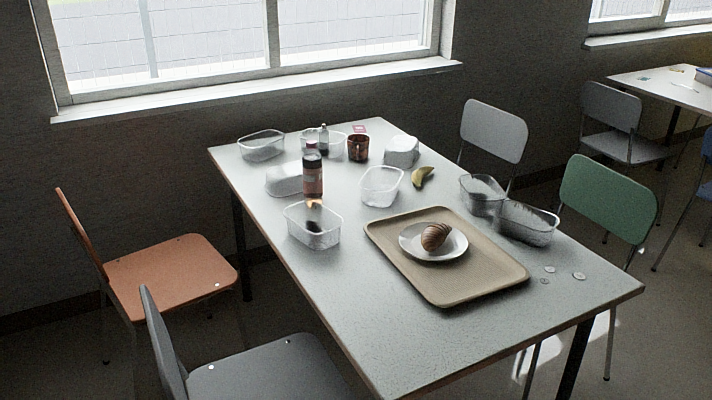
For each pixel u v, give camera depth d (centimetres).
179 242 200.6
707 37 369.3
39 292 218.2
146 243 232.2
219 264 188.8
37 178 198.4
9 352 210.2
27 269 211.5
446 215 165.8
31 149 192.9
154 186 222.5
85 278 225.4
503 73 289.6
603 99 269.8
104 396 192.6
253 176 188.7
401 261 144.4
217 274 183.7
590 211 188.3
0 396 191.0
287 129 241.0
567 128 337.3
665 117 387.5
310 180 165.5
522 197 331.1
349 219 163.9
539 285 136.5
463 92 281.8
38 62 181.7
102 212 216.5
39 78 184.1
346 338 119.0
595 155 365.0
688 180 355.6
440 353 115.3
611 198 180.3
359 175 190.5
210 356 211.3
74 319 228.3
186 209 234.3
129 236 226.9
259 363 148.3
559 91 318.1
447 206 167.8
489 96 292.2
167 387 97.6
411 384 107.7
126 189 217.2
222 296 243.9
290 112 238.0
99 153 205.6
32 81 183.4
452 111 284.0
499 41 278.2
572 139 344.8
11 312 216.0
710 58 382.8
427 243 144.3
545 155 338.5
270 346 154.2
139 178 217.8
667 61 358.3
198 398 137.3
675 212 317.2
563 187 198.4
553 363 210.3
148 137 212.2
